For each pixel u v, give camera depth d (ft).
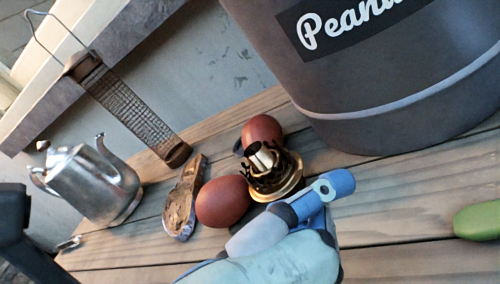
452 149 0.765
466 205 0.646
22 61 3.181
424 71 0.655
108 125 2.845
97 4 1.800
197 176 1.488
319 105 0.855
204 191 1.038
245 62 1.990
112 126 2.841
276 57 0.799
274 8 0.648
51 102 2.553
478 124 0.768
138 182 1.712
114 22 1.823
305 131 1.255
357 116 0.790
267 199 0.902
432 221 0.668
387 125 0.784
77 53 1.472
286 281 0.392
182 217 1.284
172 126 2.634
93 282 1.469
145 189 1.942
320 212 0.531
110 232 1.796
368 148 0.892
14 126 3.026
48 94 2.484
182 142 1.870
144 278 1.216
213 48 1.970
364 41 0.626
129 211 1.782
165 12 1.696
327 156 1.054
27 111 2.774
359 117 0.788
